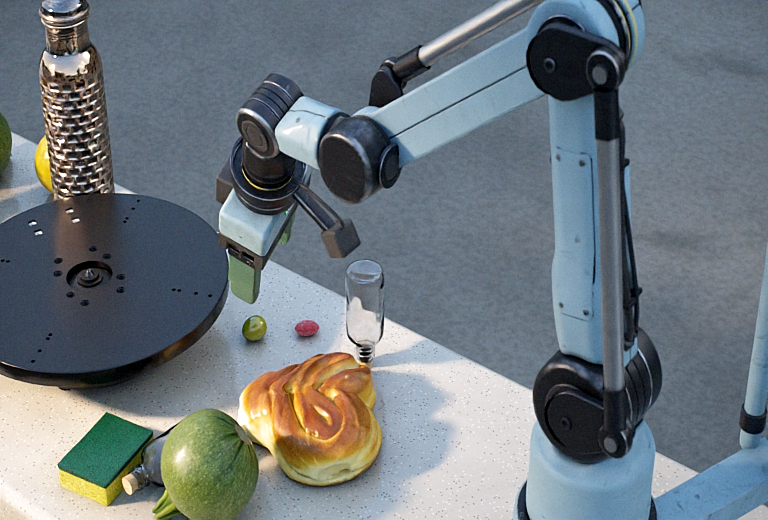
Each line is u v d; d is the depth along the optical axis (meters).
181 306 1.465
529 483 1.165
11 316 1.453
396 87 1.189
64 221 1.587
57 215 1.596
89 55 1.574
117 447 1.370
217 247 1.547
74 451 1.366
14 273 1.511
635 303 1.071
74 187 1.626
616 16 0.983
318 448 1.345
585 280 1.053
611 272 0.994
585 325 1.068
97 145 1.613
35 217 1.593
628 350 1.089
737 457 1.252
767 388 1.234
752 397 1.236
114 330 1.435
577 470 1.116
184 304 1.468
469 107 1.112
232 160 1.293
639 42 1.003
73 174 1.618
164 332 1.432
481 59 1.086
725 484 1.226
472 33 1.126
